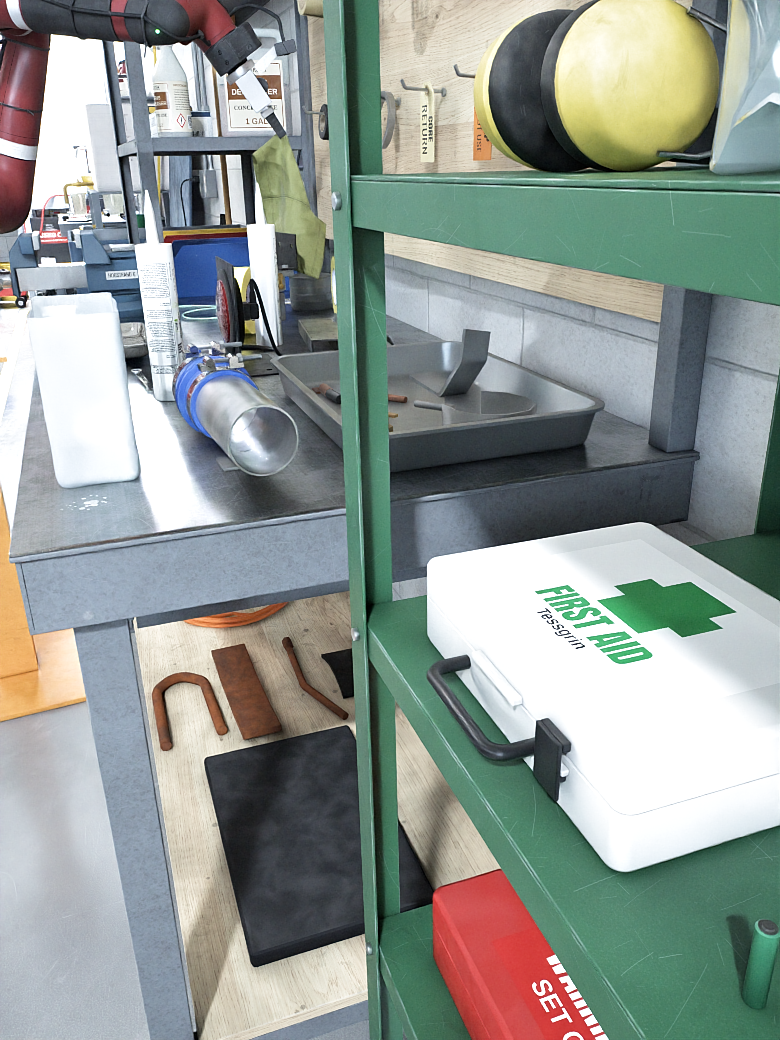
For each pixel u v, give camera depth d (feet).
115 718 2.874
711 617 1.828
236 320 4.409
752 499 3.056
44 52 6.029
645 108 1.377
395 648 2.180
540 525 3.116
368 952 2.794
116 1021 4.399
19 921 4.997
